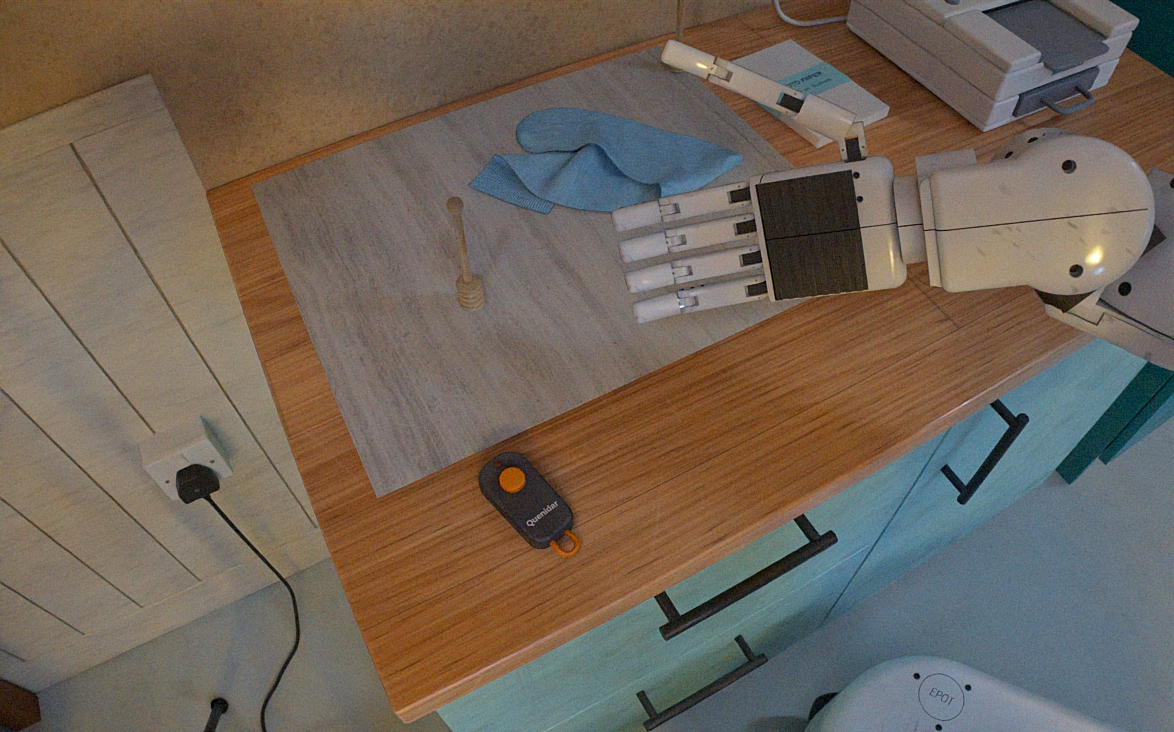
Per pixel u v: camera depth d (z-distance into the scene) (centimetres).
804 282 48.3
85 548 100.5
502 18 76.7
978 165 39.1
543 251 67.6
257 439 103.5
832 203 46.0
